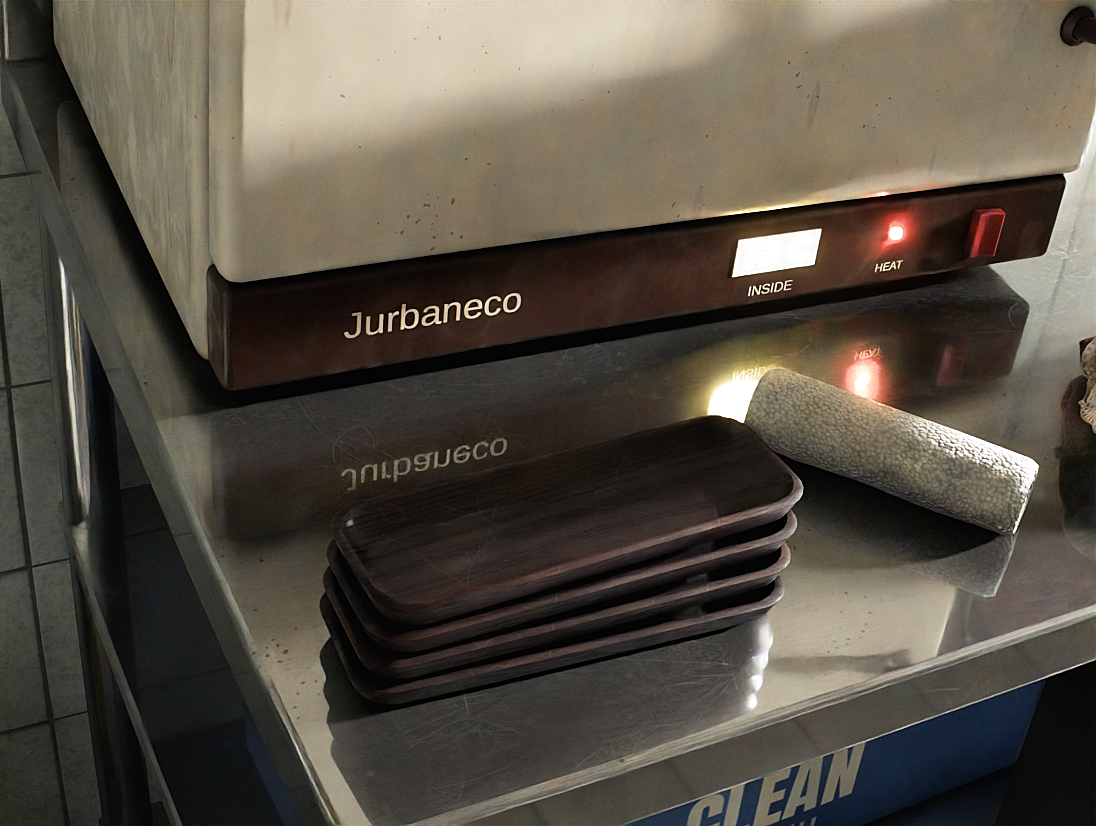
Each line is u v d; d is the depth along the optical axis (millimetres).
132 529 1032
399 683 561
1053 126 837
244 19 560
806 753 622
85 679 1101
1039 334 867
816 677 619
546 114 658
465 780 540
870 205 807
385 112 615
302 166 606
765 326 815
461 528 572
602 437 712
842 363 802
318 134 603
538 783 546
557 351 758
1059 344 863
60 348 945
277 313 645
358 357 680
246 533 612
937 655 644
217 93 577
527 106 651
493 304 707
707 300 779
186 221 639
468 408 707
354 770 532
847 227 805
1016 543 715
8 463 1035
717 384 764
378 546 555
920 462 700
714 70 695
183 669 947
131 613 973
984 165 824
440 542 564
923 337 839
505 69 635
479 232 671
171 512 638
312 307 653
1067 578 702
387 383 709
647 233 736
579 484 607
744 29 691
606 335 777
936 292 880
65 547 1097
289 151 600
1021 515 719
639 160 699
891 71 753
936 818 989
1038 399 814
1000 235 874
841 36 724
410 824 519
